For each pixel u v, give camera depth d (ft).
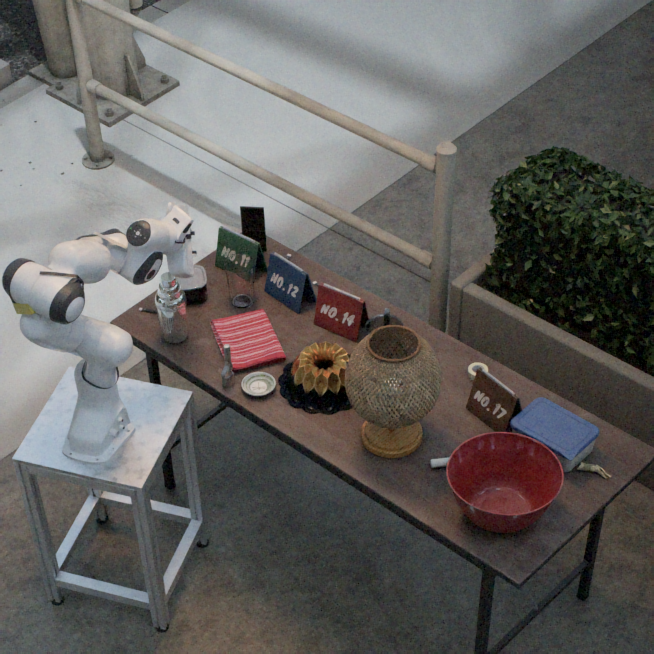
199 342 14.053
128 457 13.197
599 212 14.316
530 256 15.115
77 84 21.354
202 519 14.900
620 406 14.926
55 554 14.441
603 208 14.301
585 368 14.980
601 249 14.354
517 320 15.319
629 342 14.665
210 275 14.724
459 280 15.762
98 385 12.888
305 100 16.144
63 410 13.678
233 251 14.556
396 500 12.489
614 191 14.467
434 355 12.281
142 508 13.147
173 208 12.832
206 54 16.953
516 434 12.235
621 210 14.265
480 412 13.023
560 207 14.418
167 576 14.467
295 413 13.297
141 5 20.731
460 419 13.083
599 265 14.487
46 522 14.052
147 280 12.724
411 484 12.600
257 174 17.534
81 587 14.490
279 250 14.909
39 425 13.566
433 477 12.635
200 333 14.140
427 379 12.135
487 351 15.974
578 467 12.530
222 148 17.874
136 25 17.581
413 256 16.277
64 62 21.323
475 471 12.405
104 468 13.127
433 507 12.403
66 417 13.611
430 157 15.220
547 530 12.135
